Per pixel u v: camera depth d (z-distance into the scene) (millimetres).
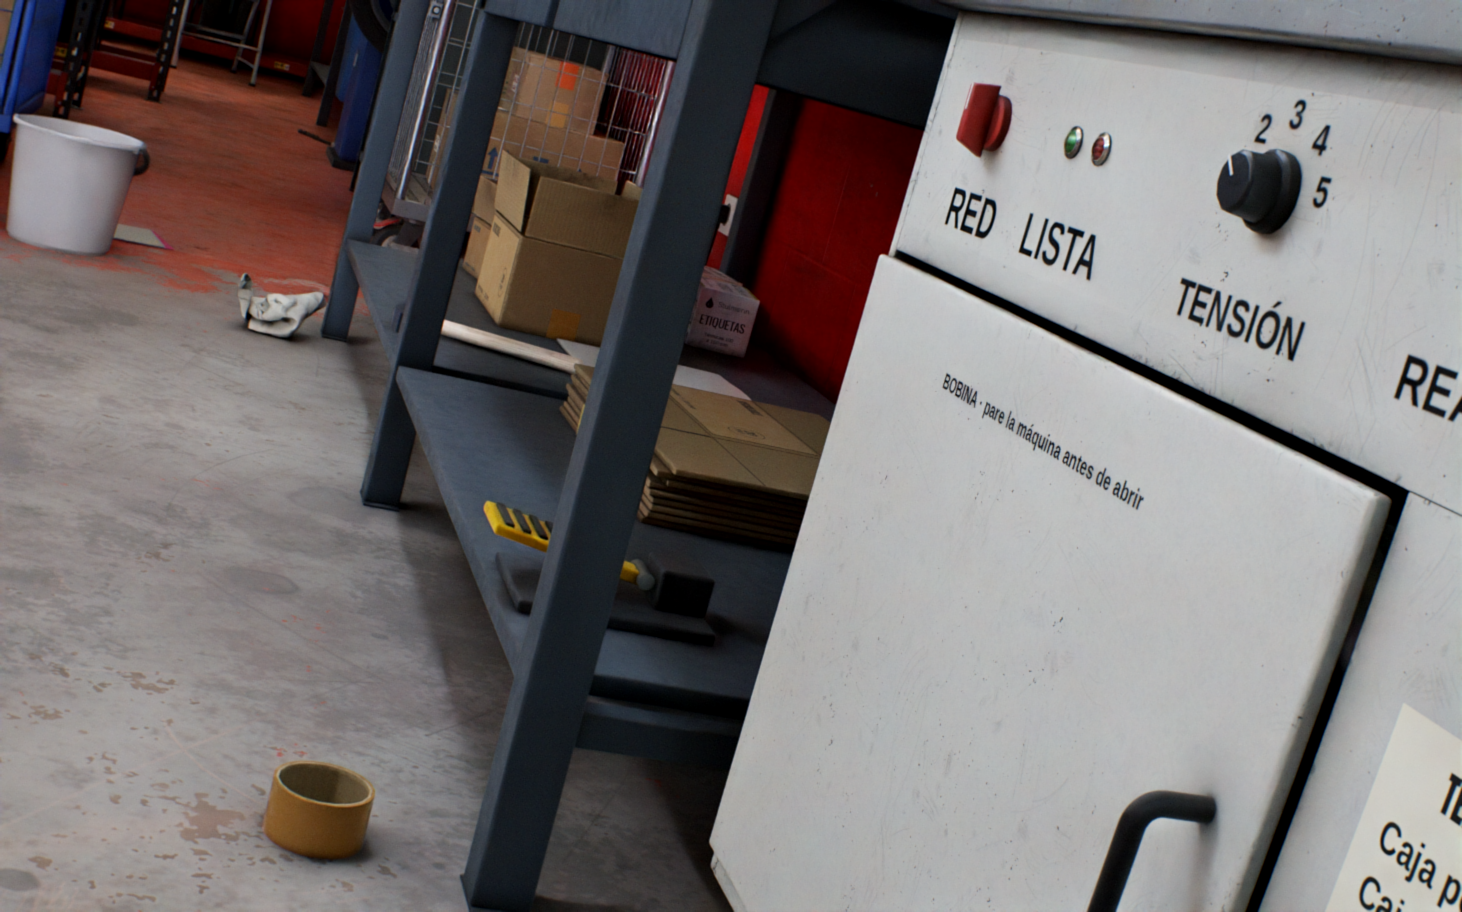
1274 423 812
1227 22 876
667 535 1978
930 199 1231
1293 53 853
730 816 1316
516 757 1426
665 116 1364
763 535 2037
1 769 1451
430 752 1743
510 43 2405
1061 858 883
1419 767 676
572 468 1413
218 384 2953
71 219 3669
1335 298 786
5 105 4063
